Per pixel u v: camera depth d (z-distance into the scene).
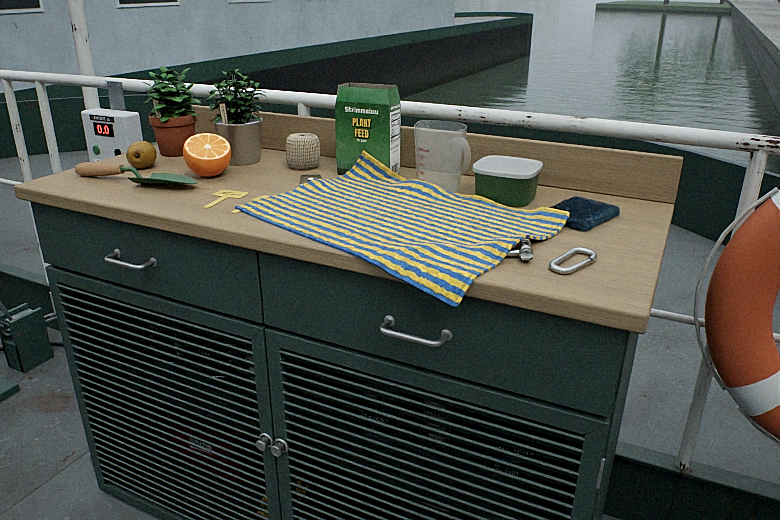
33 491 1.627
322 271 1.014
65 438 1.824
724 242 3.220
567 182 1.260
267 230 1.049
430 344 0.921
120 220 1.171
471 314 0.917
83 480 1.669
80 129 4.984
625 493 1.519
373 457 1.242
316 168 1.403
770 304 1.119
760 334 1.136
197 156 1.284
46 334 2.182
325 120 1.462
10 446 1.788
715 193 3.221
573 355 0.866
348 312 1.020
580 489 0.942
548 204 1.178
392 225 1.059
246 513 1.548
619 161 1.200
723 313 1.148
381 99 1.251
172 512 1.517
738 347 1.155
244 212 1.126
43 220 1.307
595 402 0.877
